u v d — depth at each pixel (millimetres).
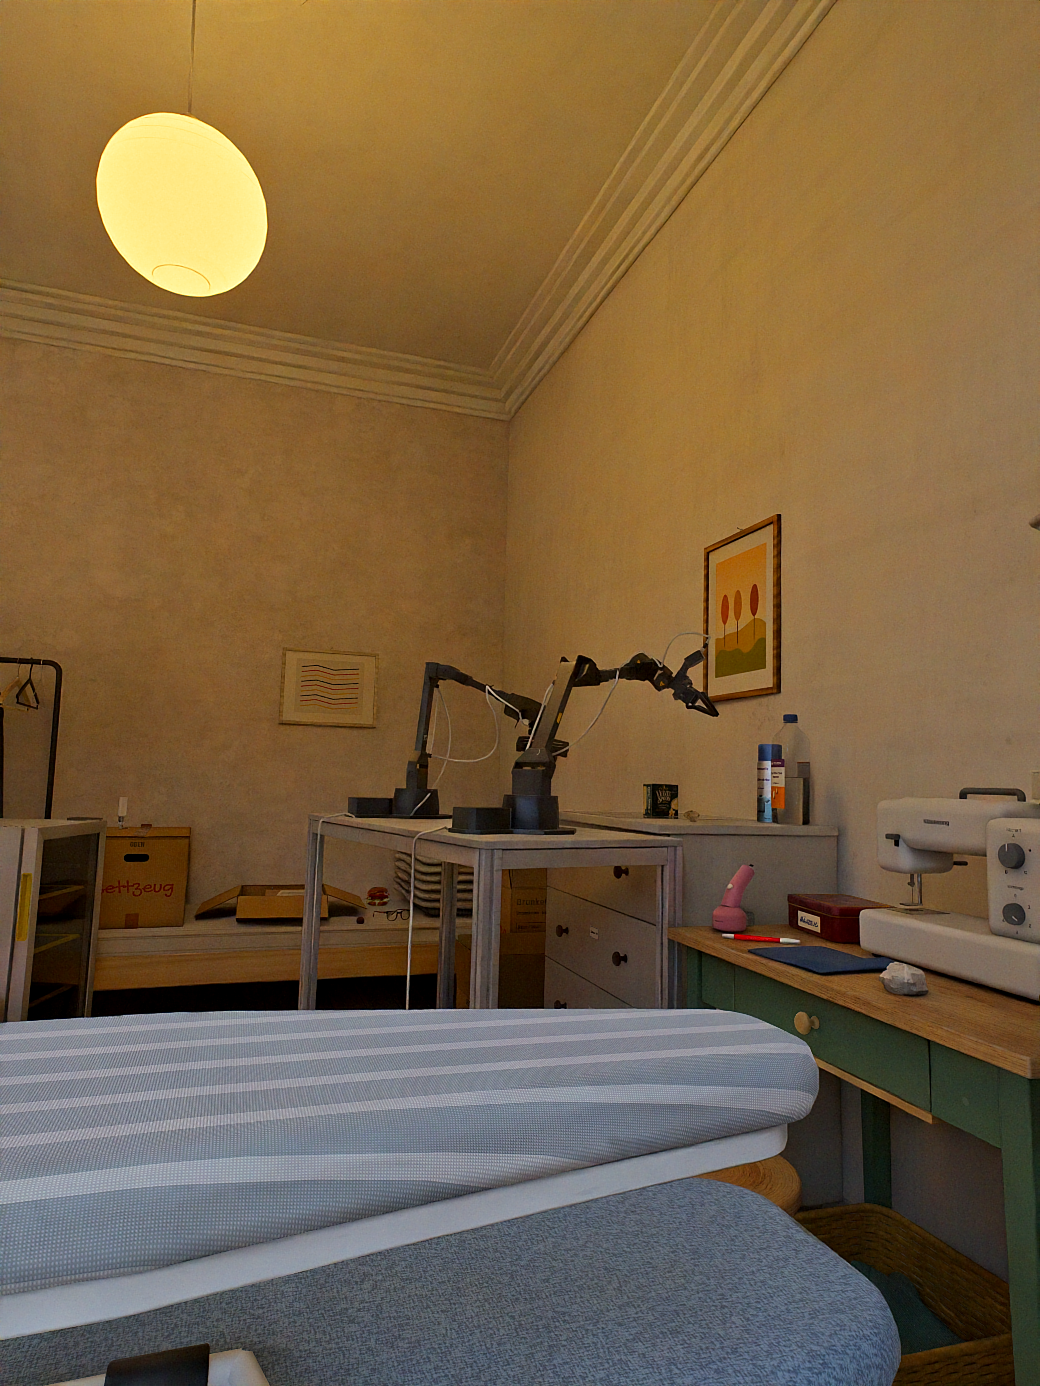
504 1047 204
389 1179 158
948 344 1932
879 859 1626
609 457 3690
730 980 1690
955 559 1874
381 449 4893
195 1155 146
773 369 2566
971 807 1441
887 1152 1896
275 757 4586
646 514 3317
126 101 3088
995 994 1339
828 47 2420
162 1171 142
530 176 3375
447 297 4220
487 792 4922
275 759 4585
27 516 4324
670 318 3222
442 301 4256
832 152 2370
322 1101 168
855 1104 2076
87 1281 141
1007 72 1838
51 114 3166
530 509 4678
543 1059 196
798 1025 1436
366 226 3706
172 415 4568
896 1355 277
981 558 1809
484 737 4942
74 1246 136
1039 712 1661
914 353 2028
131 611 4431
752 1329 271
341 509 4797
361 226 3707
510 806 1953
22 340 4383
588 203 3520
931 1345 1530
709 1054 203
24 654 4271
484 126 3132
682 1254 311
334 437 4817
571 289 4002
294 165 3361
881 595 2079
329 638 4721
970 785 1803
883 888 2021
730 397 2785
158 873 3664
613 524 3609
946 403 1926
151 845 3664
